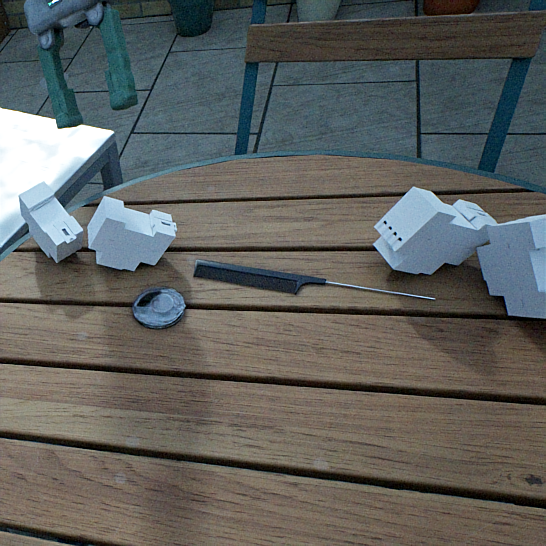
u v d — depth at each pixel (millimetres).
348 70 1965
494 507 383
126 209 589
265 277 559
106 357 549
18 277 657
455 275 508
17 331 602
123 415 502
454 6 1964
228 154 1833
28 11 563
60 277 639
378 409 447
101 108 2226
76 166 784
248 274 568
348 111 1817
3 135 892
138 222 581
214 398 490
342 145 1718
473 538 374
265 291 551
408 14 2099
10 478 491
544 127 1554
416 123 1698
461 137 1608
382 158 633
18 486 484
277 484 429
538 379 430
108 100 2253
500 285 471
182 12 2331
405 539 384
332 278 541
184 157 1882
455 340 468
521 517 375
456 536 377
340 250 569
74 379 542
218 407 484
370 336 490
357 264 544
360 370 472
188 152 1894
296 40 940
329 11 2139
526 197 544
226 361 511
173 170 716
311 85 1961
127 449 486
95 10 529
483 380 440
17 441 513
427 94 1772
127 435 489
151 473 461
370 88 1865
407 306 500
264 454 447
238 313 543
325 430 447
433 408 436
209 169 696
